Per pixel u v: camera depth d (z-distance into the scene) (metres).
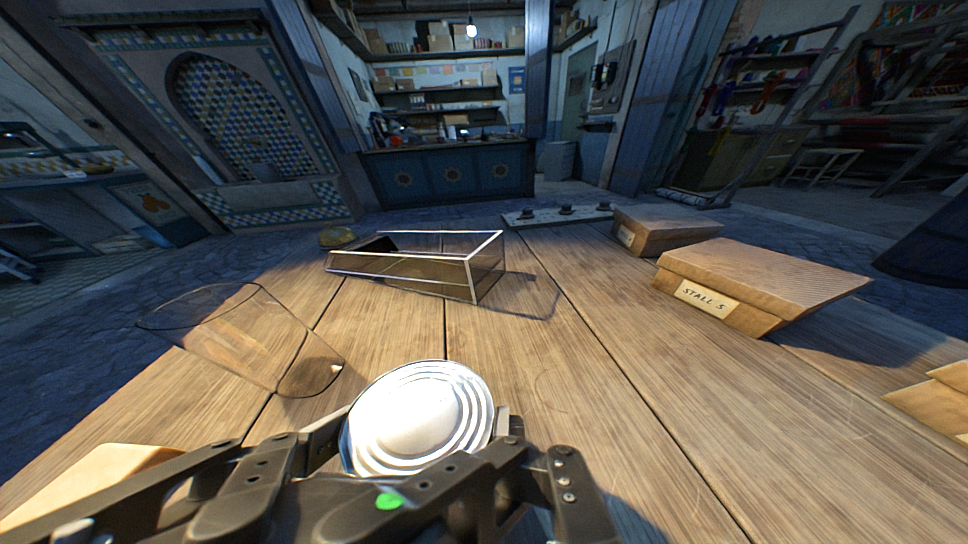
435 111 3.993
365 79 3.487
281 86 2.187
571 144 3.896
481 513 0.070
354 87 2.903
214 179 2.553
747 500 0.155
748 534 0.144
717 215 2.388
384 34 3.462
